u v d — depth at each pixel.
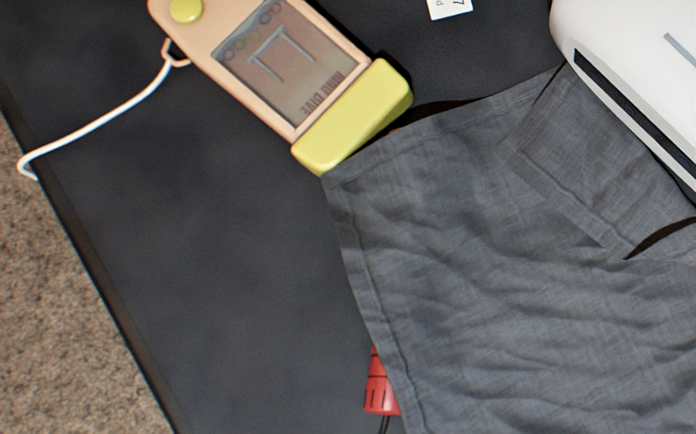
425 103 0.702
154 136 0.690
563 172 0.691
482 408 0.654
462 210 0.674
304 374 0.657
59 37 0.704
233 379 0.655
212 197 0.682
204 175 0.685
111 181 0.682
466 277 0.669
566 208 0.686
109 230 0.674
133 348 0.658
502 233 0.682
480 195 0.684
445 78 0.707
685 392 0.653
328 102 0.678
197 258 0.672
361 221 0.655
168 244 0.673
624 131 0.690
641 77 0.614
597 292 0.675
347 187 0.663
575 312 0.671
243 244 0.675
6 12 0.707
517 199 0.688
